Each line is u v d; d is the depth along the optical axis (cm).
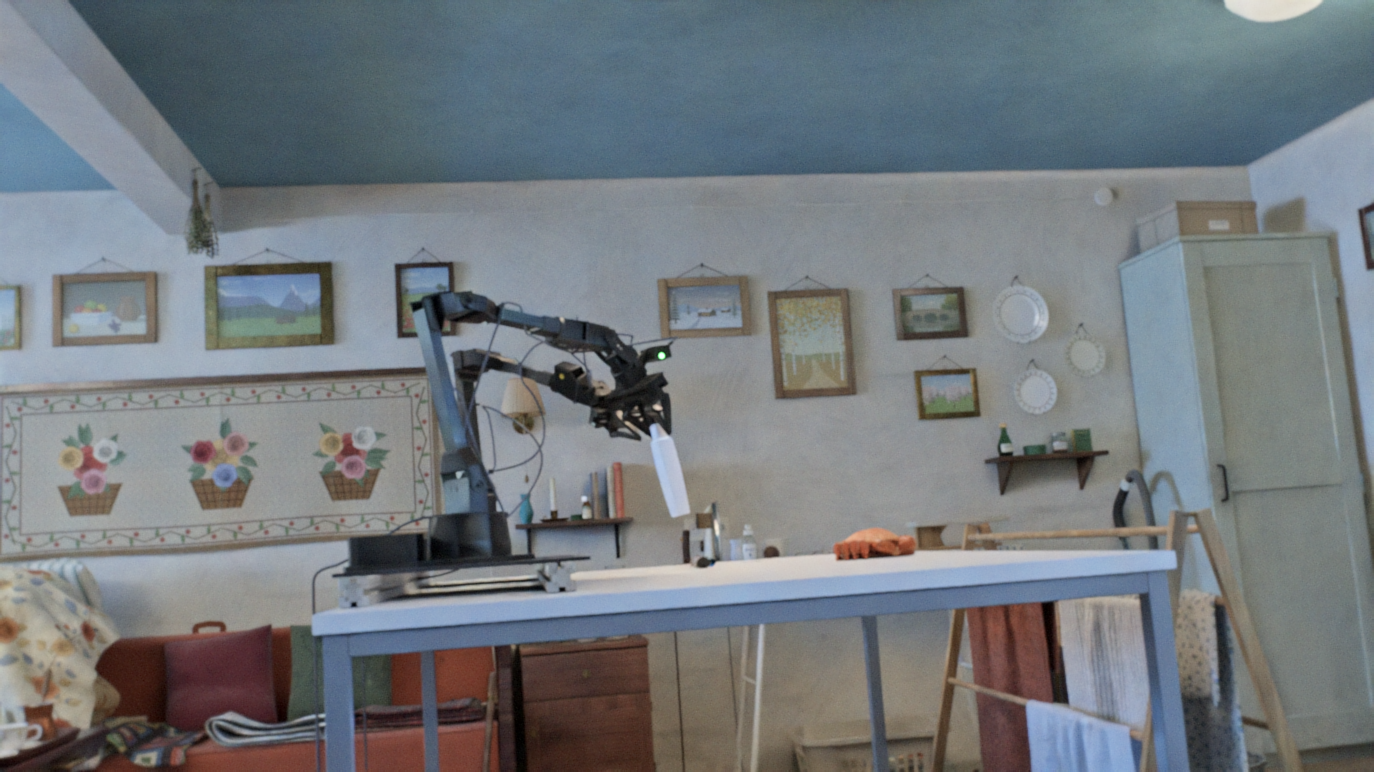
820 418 465.4
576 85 366.5
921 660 458.1
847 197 479.6
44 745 251.8
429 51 334.5
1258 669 212.7
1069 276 489.1
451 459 195.0
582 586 184.0
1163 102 417.8
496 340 451.0
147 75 337.1
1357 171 443.5
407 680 414.3
